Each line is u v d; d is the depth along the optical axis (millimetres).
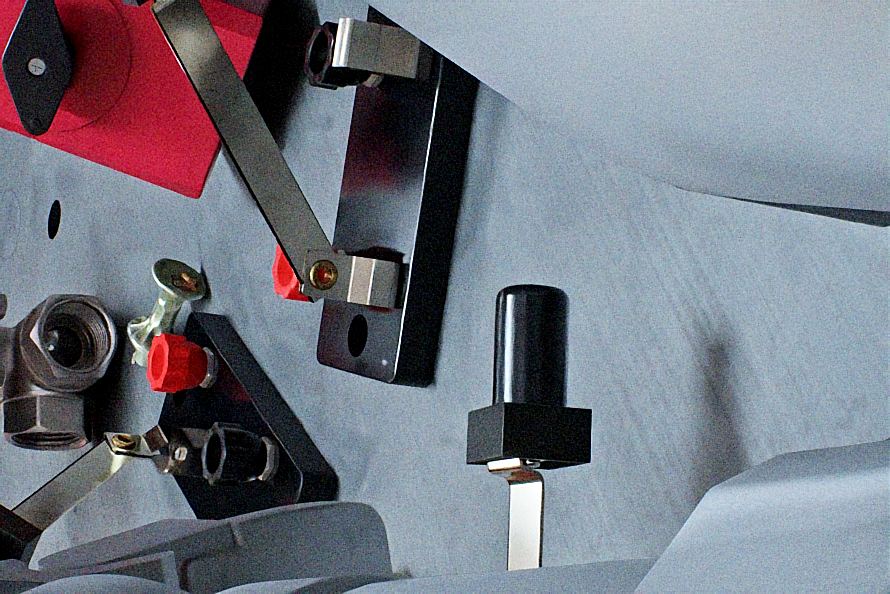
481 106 509
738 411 403
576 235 463
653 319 432
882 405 365
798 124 96
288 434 569
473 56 110
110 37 591
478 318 498
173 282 650
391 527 524
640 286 438
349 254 539
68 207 788
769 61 93
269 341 604
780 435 390
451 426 503
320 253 505
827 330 381
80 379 706
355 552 294
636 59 98
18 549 527
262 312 611
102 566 257
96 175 763
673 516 417
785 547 110
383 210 525
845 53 91
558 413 390
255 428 579
